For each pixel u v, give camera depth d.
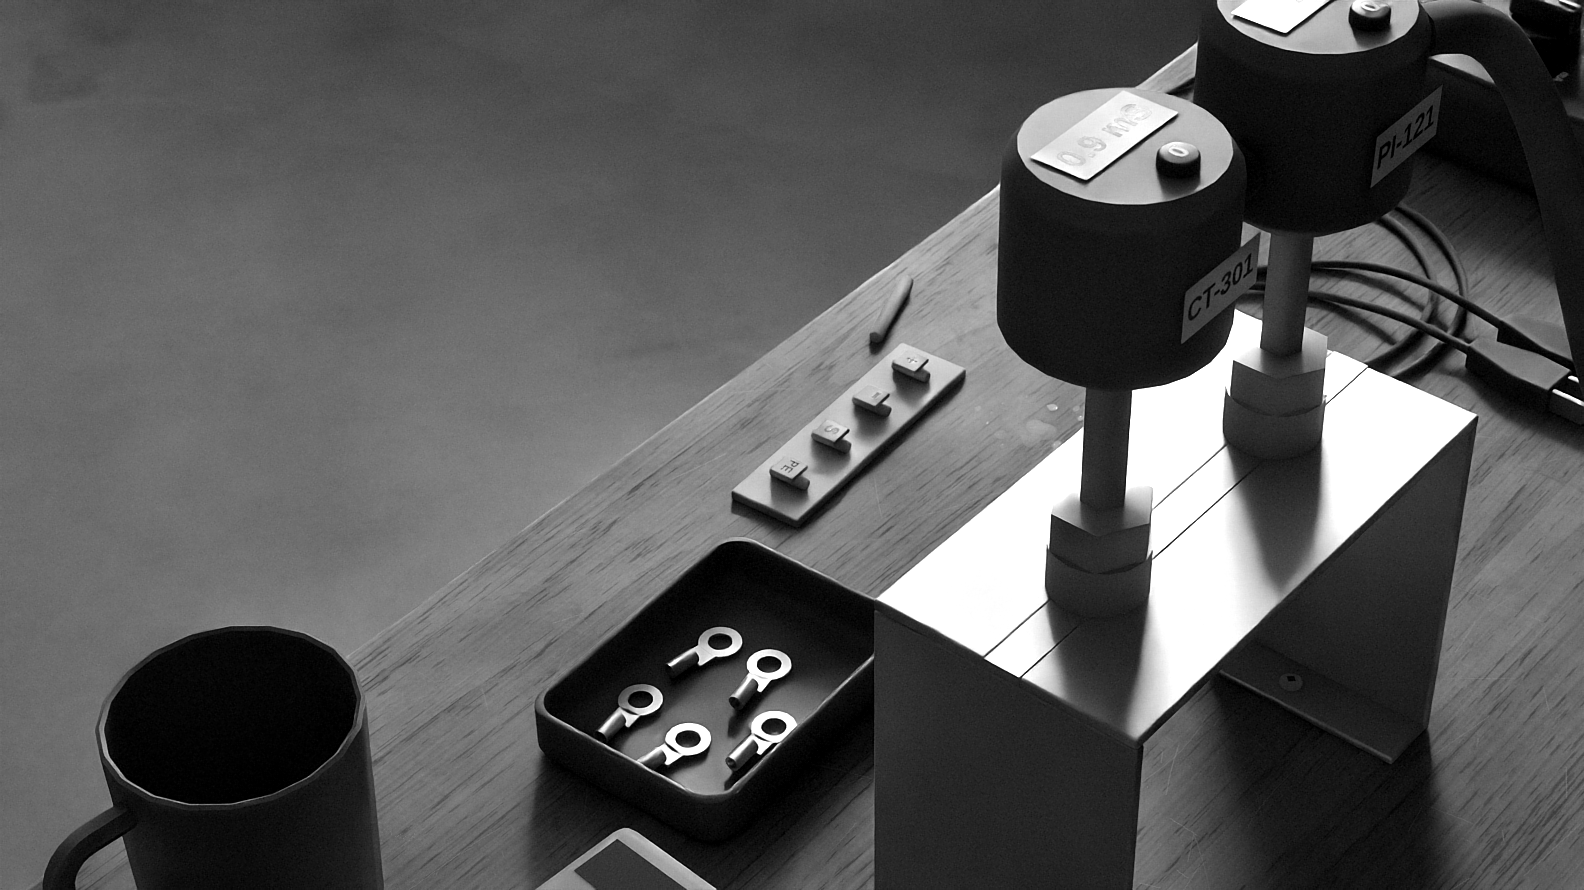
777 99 2.893
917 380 1.106
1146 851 0.918
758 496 1.053
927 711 0.828
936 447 1.080
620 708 0.966
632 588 1.021
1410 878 0.907
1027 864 0.833
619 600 1.016
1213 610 0.813
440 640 1.002
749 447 1.082
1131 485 0.807
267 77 2.944
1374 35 0.771
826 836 0.926
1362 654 0.958
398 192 2.775
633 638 0.980
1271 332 0.848
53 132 2.870
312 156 2.827
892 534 1.042
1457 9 0.849
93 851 0.826
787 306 2.618
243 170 2.810
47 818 2.134
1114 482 0.793
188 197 2.775
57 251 2.708
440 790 0.945
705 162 2.806
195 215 2.751
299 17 3.037
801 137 2.838
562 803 0.940
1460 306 1.138
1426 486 0.903
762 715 0.962
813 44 2.975
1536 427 1.083
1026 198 0.723
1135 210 0.711
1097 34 2.980
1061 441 1.081
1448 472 0.894
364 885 0.873
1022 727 0.803
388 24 3.022
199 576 2.343
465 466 2.447
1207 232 0.719
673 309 2.618
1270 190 0.789
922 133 2.839
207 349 2.584
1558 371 1.091
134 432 2.492
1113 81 2.908
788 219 2.727
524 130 2.857
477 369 2.553
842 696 0.948
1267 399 0.852
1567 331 0.956
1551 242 0.935
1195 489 0.854
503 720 0.970
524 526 2.385
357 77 2.941
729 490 1.063
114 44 3.001
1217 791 0.938
